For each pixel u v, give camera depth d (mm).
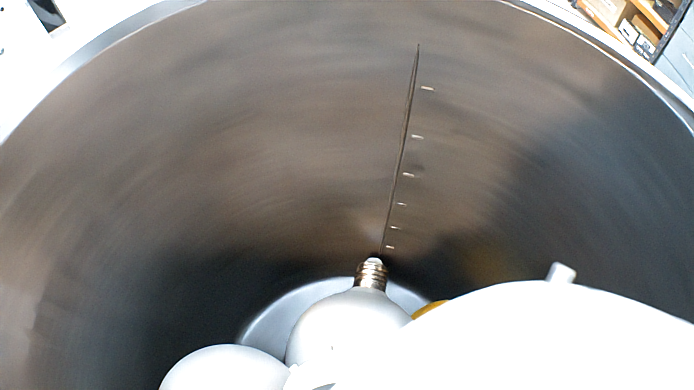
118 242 151
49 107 96
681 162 83
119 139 127
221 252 220
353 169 197
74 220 125
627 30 1519
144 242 166
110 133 122
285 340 287
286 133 170
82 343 134
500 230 188
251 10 116
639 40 1442
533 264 179
